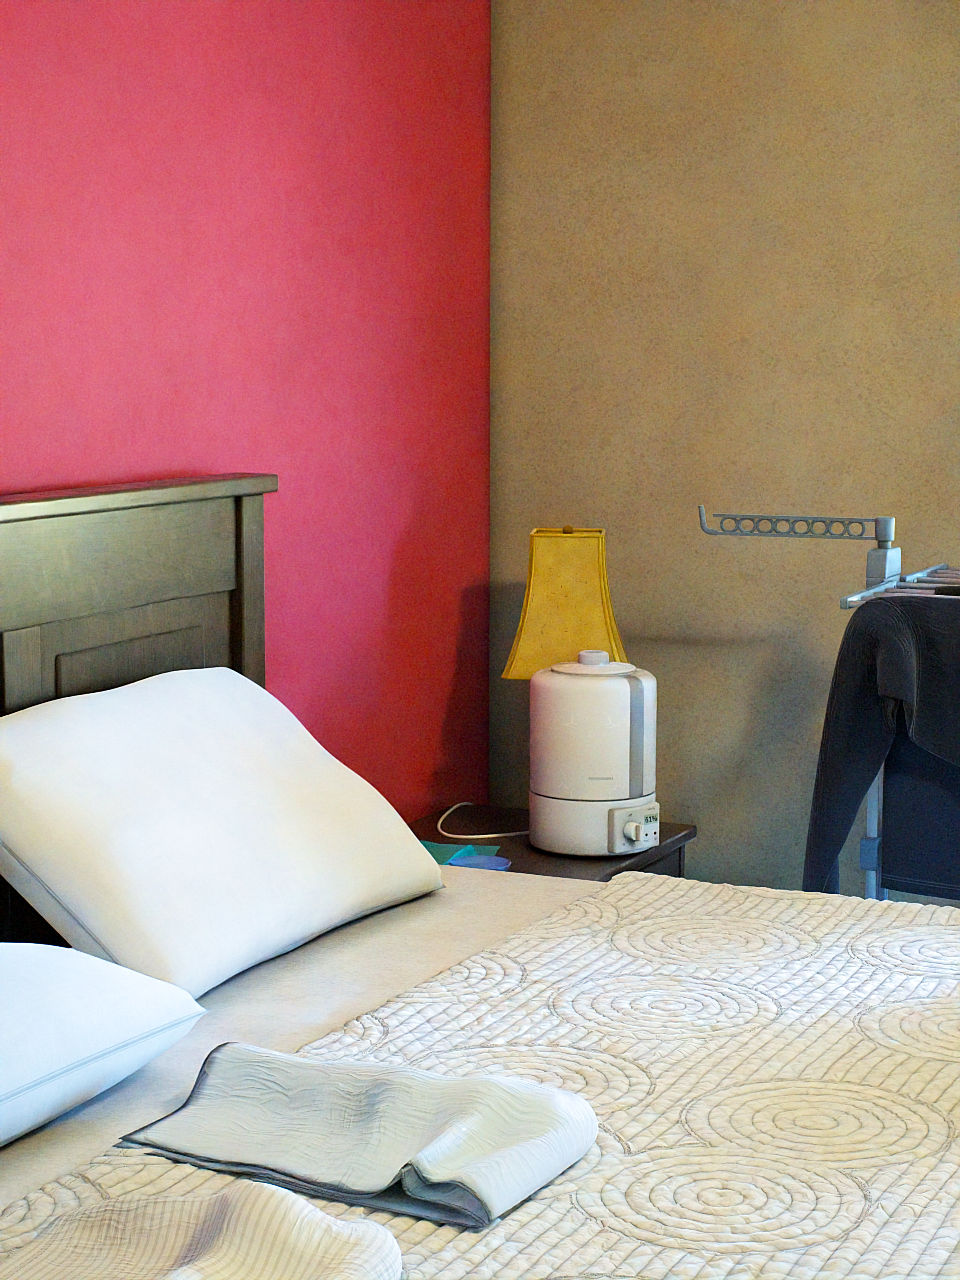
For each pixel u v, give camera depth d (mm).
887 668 3419
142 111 3361
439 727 4345
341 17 3867
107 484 3336
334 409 3920
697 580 4326
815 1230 2070
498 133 4395
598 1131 2329
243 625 3515
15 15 3081
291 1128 2282
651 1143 2295
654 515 4348
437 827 4119
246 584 3514
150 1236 1968
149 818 2847
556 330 4390
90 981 2396
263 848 2945
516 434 4448
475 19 4317
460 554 4385
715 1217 2101
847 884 4267
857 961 2962
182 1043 2641
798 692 4267
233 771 3034
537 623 4083
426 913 3241
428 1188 2120
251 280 3658
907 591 3673
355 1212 2108
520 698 4506
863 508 4177
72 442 3254
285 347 3764
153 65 3380
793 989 2840
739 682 4313
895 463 4143
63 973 2383
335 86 3862
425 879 3285
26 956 2403
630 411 4345
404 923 3186
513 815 4242
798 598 4247
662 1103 2413
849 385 4163
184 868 2823
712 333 4260
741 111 4191
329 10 3830
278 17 3686
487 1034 2649
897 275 4104
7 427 3119
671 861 4100
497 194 4410
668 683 4373
